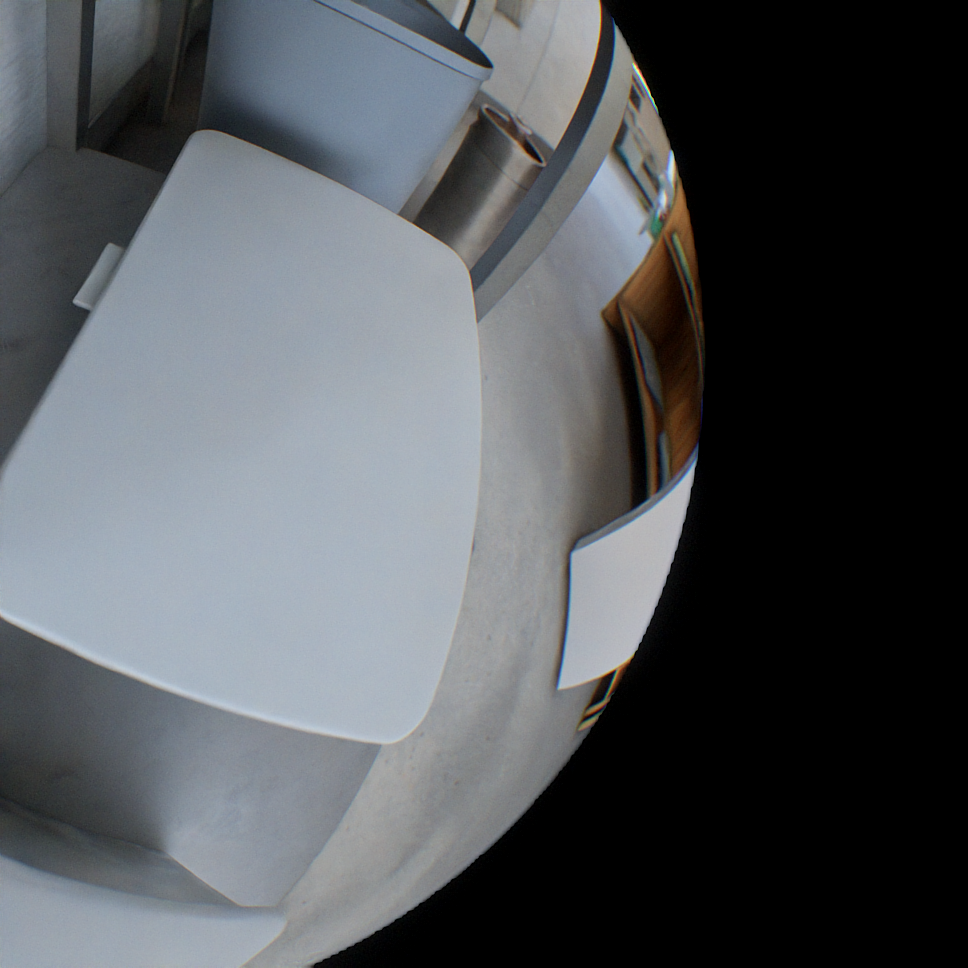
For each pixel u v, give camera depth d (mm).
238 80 475
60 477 207
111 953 75
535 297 737
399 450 204
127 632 172
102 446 214
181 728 259
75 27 409
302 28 349
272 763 233
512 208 507
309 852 173
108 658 167
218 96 532
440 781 282
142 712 268
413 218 842
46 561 189
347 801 196
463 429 206
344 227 286
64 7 393
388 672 146
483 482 534
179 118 980
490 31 962
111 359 236
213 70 523
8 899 102
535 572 428
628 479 438
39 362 411
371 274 264
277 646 163
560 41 645
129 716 267
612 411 549
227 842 197
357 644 157
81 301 264
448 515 182
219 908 91
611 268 849
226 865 183
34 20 467
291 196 299
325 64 361
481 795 213
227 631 169
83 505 200
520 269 310
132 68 858
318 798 205
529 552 451
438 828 214
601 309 728
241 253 270
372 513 189
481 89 1219
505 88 1109
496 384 623
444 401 216
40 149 652
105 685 281
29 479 207
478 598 438
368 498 193
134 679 282
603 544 309
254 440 212
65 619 176
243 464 207
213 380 229
